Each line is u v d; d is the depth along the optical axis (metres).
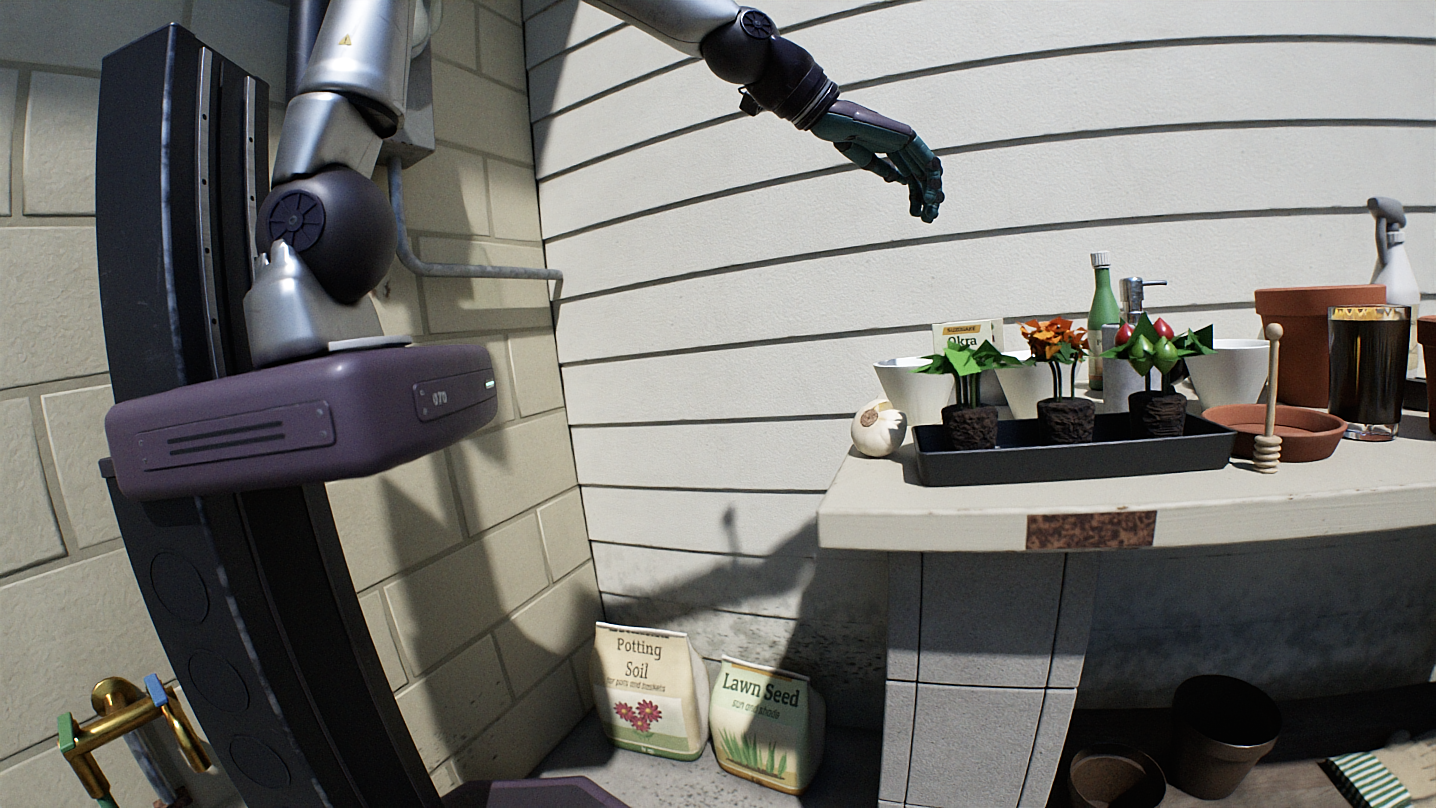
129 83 0.243
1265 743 0.356
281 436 0.257
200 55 0.276
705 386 1.025
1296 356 0.342
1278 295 0.348
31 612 0.296
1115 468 0.302
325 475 0.267
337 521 0.676
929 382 0.532
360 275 0.336
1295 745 0.406
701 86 0.909
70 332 0.362
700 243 0.973
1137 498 0.265
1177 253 0.602
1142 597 0.701
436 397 0.334
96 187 0.251
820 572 0.986
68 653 0.323
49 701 0.290
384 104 0.325
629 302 1.072
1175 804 0.428
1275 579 0.574
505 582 0.981
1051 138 0.664
